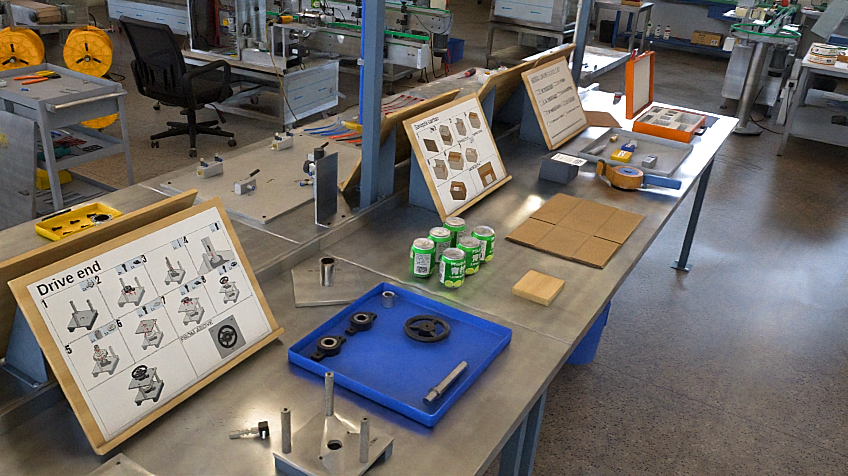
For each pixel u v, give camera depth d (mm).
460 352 1531
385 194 2277
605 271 1921
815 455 2540
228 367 1400
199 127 5012
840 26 8763
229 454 1217
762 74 6714
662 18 9841
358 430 1239
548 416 2641
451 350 1535
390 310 1665
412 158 2169
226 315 1437
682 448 2530
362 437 1144
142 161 4701
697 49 9744
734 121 3417
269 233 2002
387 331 1585
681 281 3676
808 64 5374
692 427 2637
